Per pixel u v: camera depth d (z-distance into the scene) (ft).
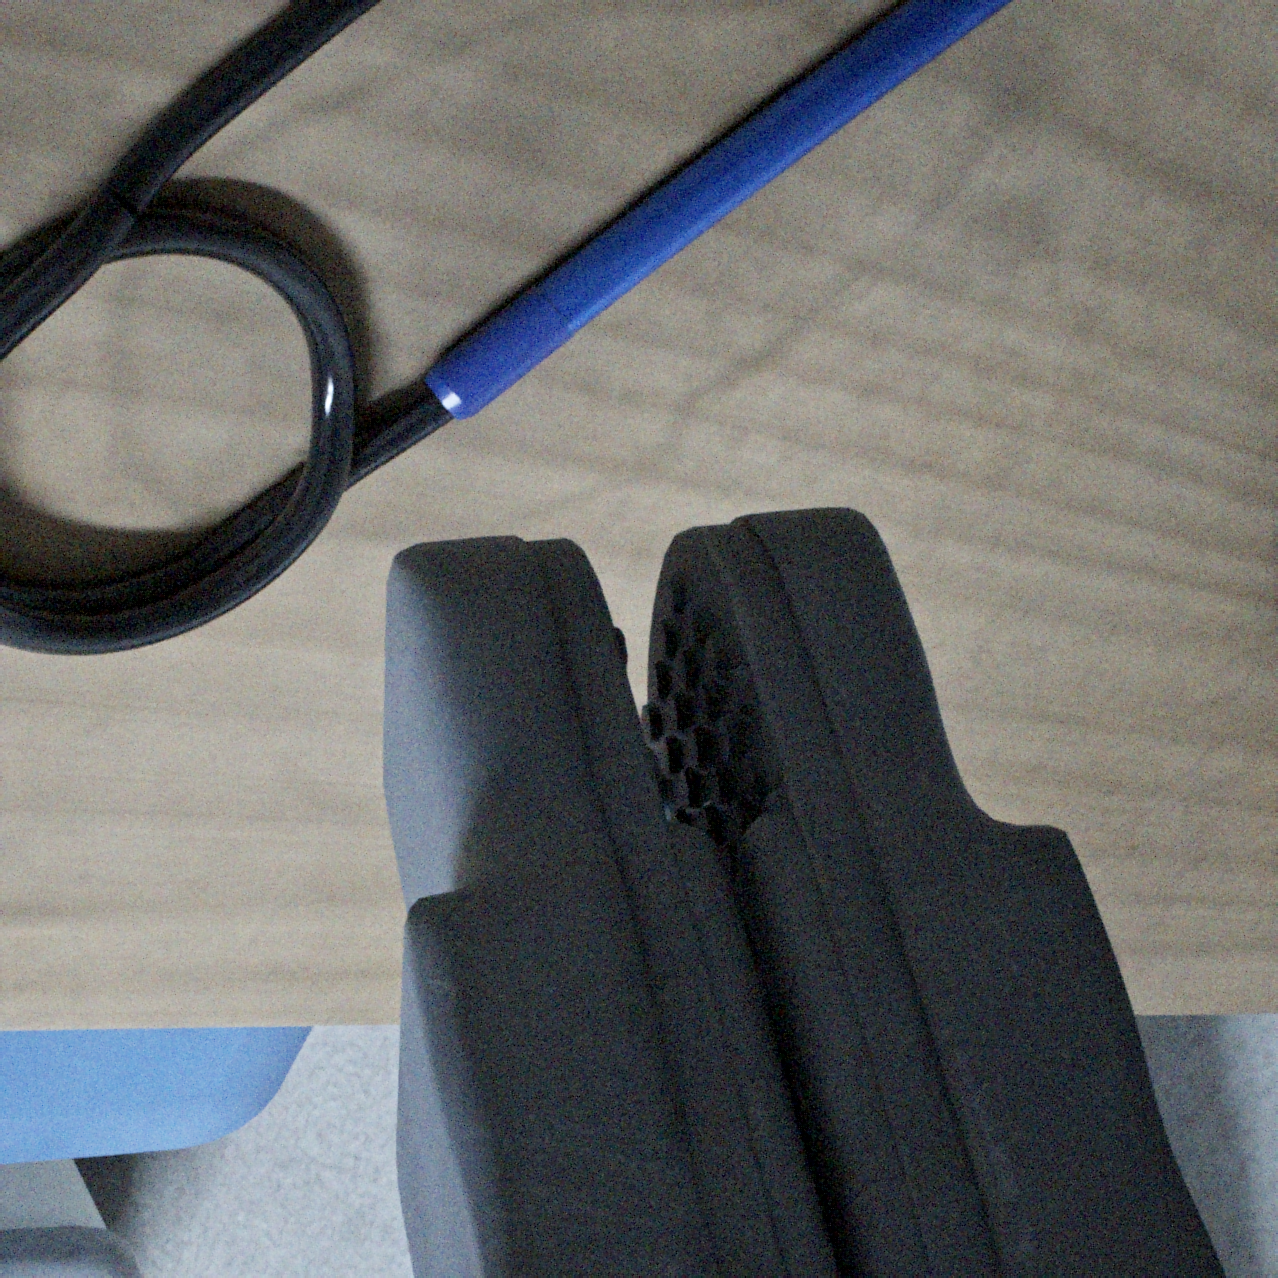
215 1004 0.976
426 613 0.399
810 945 0.369
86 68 0.607
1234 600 1.103
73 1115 2.918
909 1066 0.357
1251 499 1.041
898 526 0.938
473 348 0.741
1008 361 0.887
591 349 0.783
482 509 0.821
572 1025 0.353
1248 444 1.005
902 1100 0.354
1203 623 1.106
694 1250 0.336
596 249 0.732
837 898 0.372
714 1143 0.348
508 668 0.389
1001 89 0.768
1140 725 1.153
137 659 0.800
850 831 0.379
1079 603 1.042
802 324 0.820
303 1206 3.501
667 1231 0.337
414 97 0.667
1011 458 0.936
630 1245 0.336
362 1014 1.032
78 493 0.729
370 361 0.743
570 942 0.361
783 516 0.419
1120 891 1.284
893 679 0.394
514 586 0.398
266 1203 3.579
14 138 0.615
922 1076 0.356
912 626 0.405
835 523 0.415
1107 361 0.914
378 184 0.687
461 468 0.800
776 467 0.875
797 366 0.836
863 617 0.400
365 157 0.677
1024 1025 0.358
